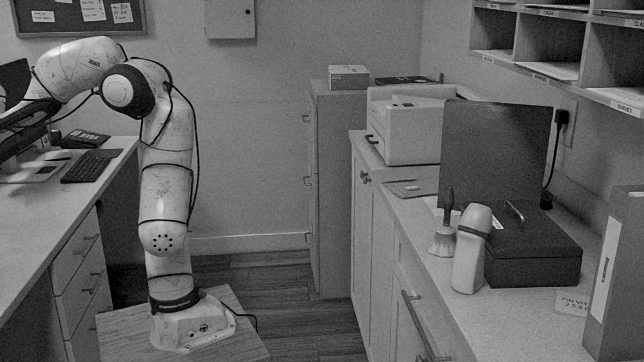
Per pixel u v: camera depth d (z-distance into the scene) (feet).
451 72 7.926
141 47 8.970
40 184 7.120
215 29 8.755
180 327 4.516
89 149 8.567
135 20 8.789
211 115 9.490
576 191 4.732
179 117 4.000
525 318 3.339
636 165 4.007
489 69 6.570
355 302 7.903
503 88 6.205
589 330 3.004
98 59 3.902
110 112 9.290
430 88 6.800
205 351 4.552
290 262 10.091
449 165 4.761
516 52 3.706
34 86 3.959
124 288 9.299
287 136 9.767
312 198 8.586
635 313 2.849
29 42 8.764
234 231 10.316
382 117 6.095
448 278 3.790
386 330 5.723
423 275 4.184
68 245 5.816
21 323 5.601
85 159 7.861
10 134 4.108
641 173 3.957
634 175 4.035
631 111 2.539
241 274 9.700
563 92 4.950
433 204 5.019
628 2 2.814
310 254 9.717
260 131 9.682
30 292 5.489
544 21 3.651
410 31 9.337
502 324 3.284
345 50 9.336
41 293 5.505
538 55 3.730
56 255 5.526
